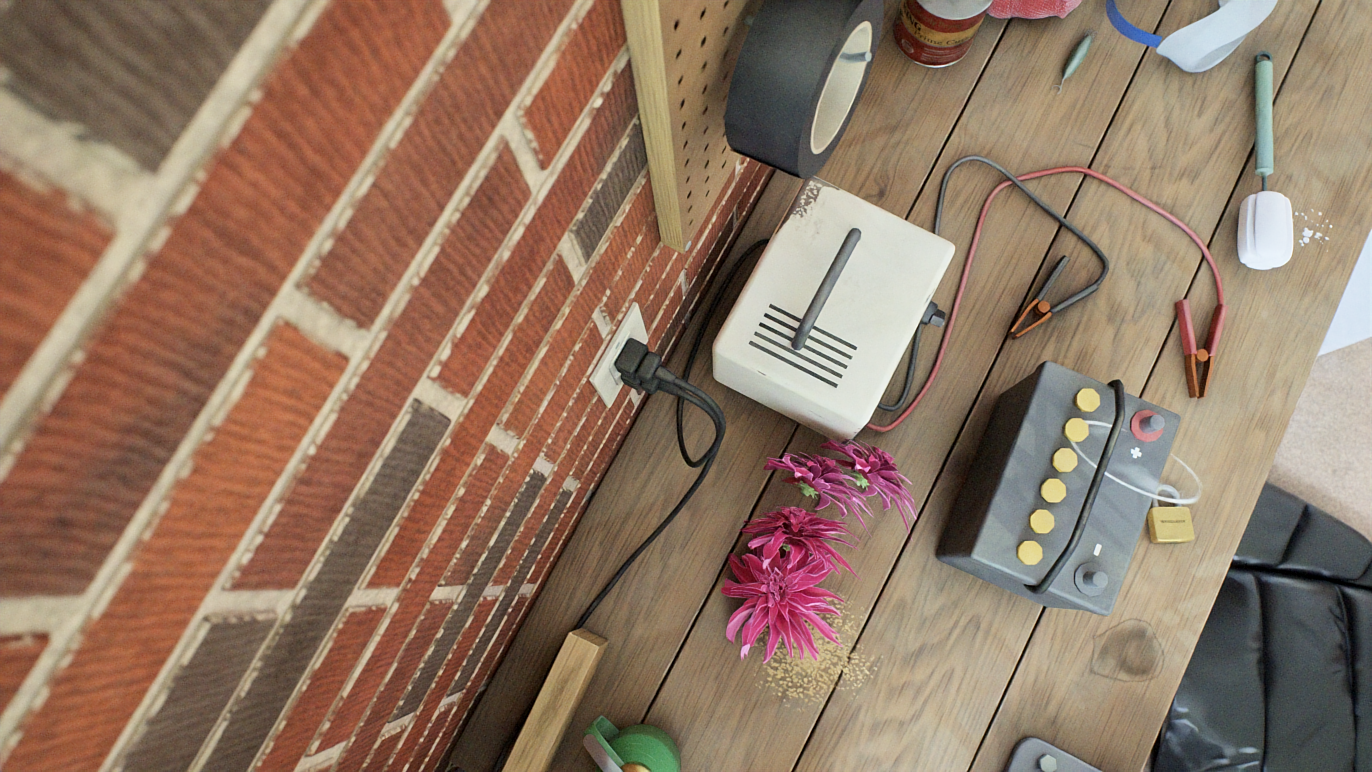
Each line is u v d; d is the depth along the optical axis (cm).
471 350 46.6
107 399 24.0
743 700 97.6
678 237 69.7
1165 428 87.2
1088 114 109.9
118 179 21.3
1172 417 87.4
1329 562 180.1
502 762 96.3
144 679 32.6
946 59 109.4
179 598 32.2
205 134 23.2
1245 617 175.9
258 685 42.2
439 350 43.8
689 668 98.1
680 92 50.6
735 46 56.5
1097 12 112.3
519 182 42.1
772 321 89.6
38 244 19.7
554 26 37.7
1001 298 105.7
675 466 102.0
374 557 49.0
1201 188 108.2
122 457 25.6
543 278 52.0
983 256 106.6
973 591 99.7
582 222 53.3
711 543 100.5
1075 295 103.9
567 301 58.9
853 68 60.7
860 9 53.7
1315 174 108.6
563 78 40.9
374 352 37.0
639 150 56.6
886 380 88.7
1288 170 108.7
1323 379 194.2
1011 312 105.4
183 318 25.2
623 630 98.8
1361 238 107.2
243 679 41.0
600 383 76.0
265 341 29.8
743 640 92.2
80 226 20.5
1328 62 111.2
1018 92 110.4
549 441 71.6
